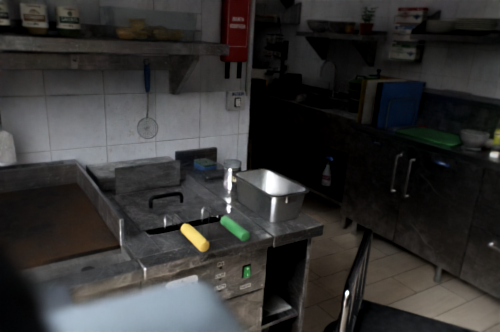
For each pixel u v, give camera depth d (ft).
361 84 9.871
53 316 0.593
